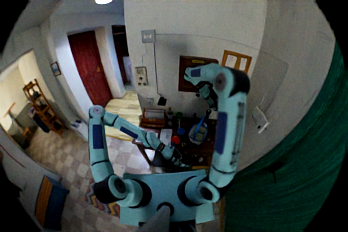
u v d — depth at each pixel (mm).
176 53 729
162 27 597
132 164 1455
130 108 2497
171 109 1139
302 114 236
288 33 229
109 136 1832
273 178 421
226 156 262
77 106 1348
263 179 524
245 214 503
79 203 735
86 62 1630
